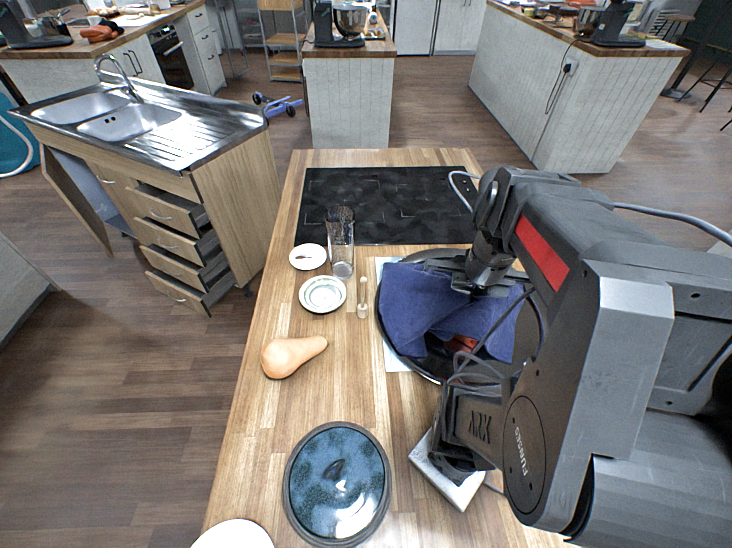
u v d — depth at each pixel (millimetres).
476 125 3504
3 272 1550
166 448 1291
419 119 3611
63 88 2180
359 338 594
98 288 1871
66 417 1372
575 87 2355
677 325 117
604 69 2203
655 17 5664
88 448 1289
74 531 1110
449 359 563
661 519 110
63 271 1964
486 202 329
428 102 3981
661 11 5586
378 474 337
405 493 429
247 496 426
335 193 920
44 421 1360
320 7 1987
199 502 1169
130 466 1247
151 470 1238
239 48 5822
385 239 782
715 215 2389
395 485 436
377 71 2167
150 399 1426
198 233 1327
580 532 117
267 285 683
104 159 1439
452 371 548
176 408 1400
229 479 440
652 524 111
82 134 1357
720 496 110
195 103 1557
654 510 111
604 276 108
